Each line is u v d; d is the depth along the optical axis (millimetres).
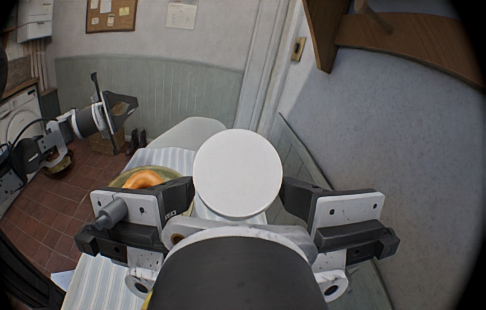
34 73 1025
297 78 531
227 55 1559
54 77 1354
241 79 1694
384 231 66
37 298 114
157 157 464
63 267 666
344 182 288
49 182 1085
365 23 209
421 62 123
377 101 219
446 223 89
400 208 162
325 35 303
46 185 1045
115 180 277
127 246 64
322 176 345
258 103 1656
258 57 1428
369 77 235
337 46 315
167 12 1271
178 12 1286
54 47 1157
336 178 312
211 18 1353
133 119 1825
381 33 178
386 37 170
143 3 1184
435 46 91
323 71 357
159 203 76
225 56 1564
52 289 171
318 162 382
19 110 743
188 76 1638
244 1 1279
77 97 1564
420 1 97
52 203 958
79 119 248
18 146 153
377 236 63
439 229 97
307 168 409
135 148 1865
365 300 168
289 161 523
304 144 456
